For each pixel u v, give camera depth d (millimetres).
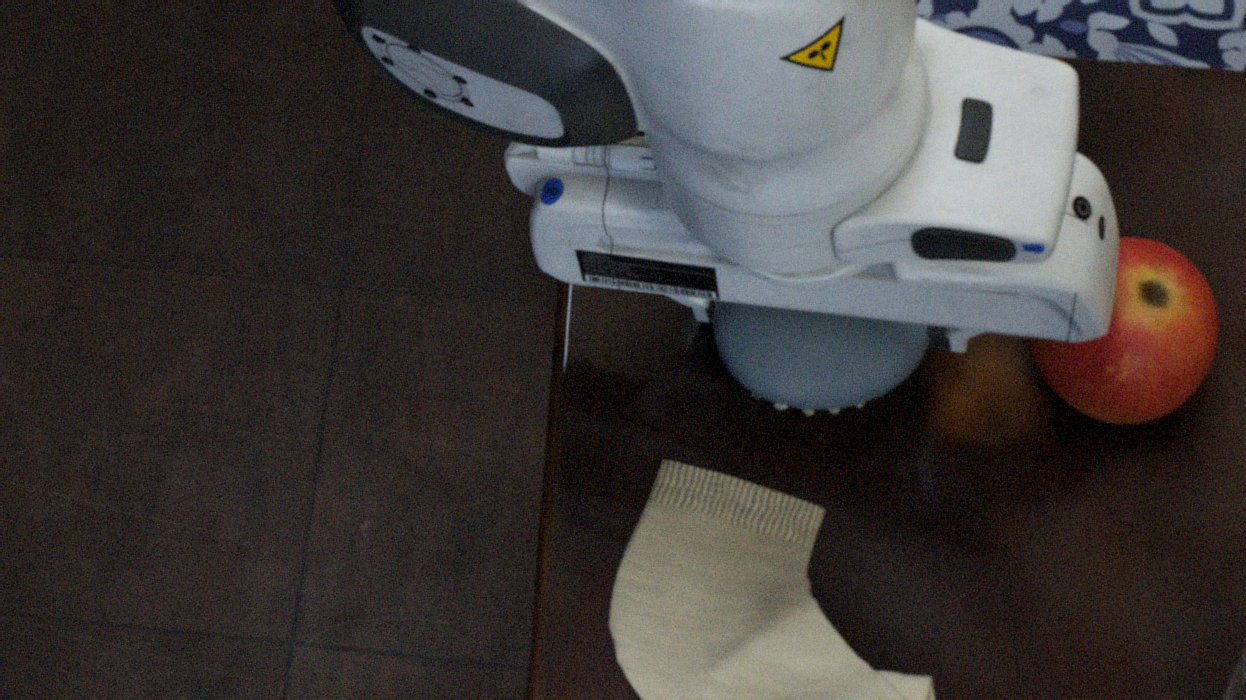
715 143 782
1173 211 1051
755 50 730
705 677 914
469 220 1976
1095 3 1424
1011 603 939
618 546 959
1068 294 871
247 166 2017
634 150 904
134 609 1770
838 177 806
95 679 1737
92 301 1938
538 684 925
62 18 2124
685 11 724
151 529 1810
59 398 1883
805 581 934
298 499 1822
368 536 1800
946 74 839
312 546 1797
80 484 1836
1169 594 939
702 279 951
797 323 967
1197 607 935
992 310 915
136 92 2070
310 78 2073
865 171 809
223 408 1873
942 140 831
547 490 977
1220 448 978
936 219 823
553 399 1004
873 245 839
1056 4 1424
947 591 943
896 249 842
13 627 1764
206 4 2129
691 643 928
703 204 833
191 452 1850
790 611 921
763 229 831
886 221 824
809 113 760
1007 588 943
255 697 1724
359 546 1796
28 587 1783
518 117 809
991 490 969
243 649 1747
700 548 955
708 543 956
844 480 974
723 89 749
